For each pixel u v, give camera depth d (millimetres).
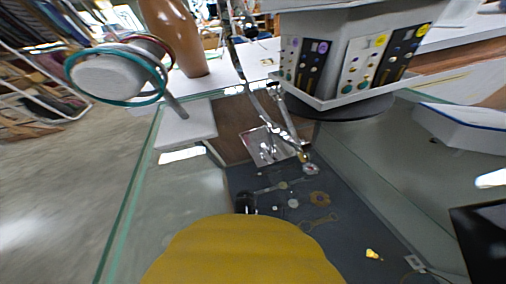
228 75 486
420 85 593
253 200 158
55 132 1995
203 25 3399
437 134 161
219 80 461
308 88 223
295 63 234
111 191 1143
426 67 563
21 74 2046
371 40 167
